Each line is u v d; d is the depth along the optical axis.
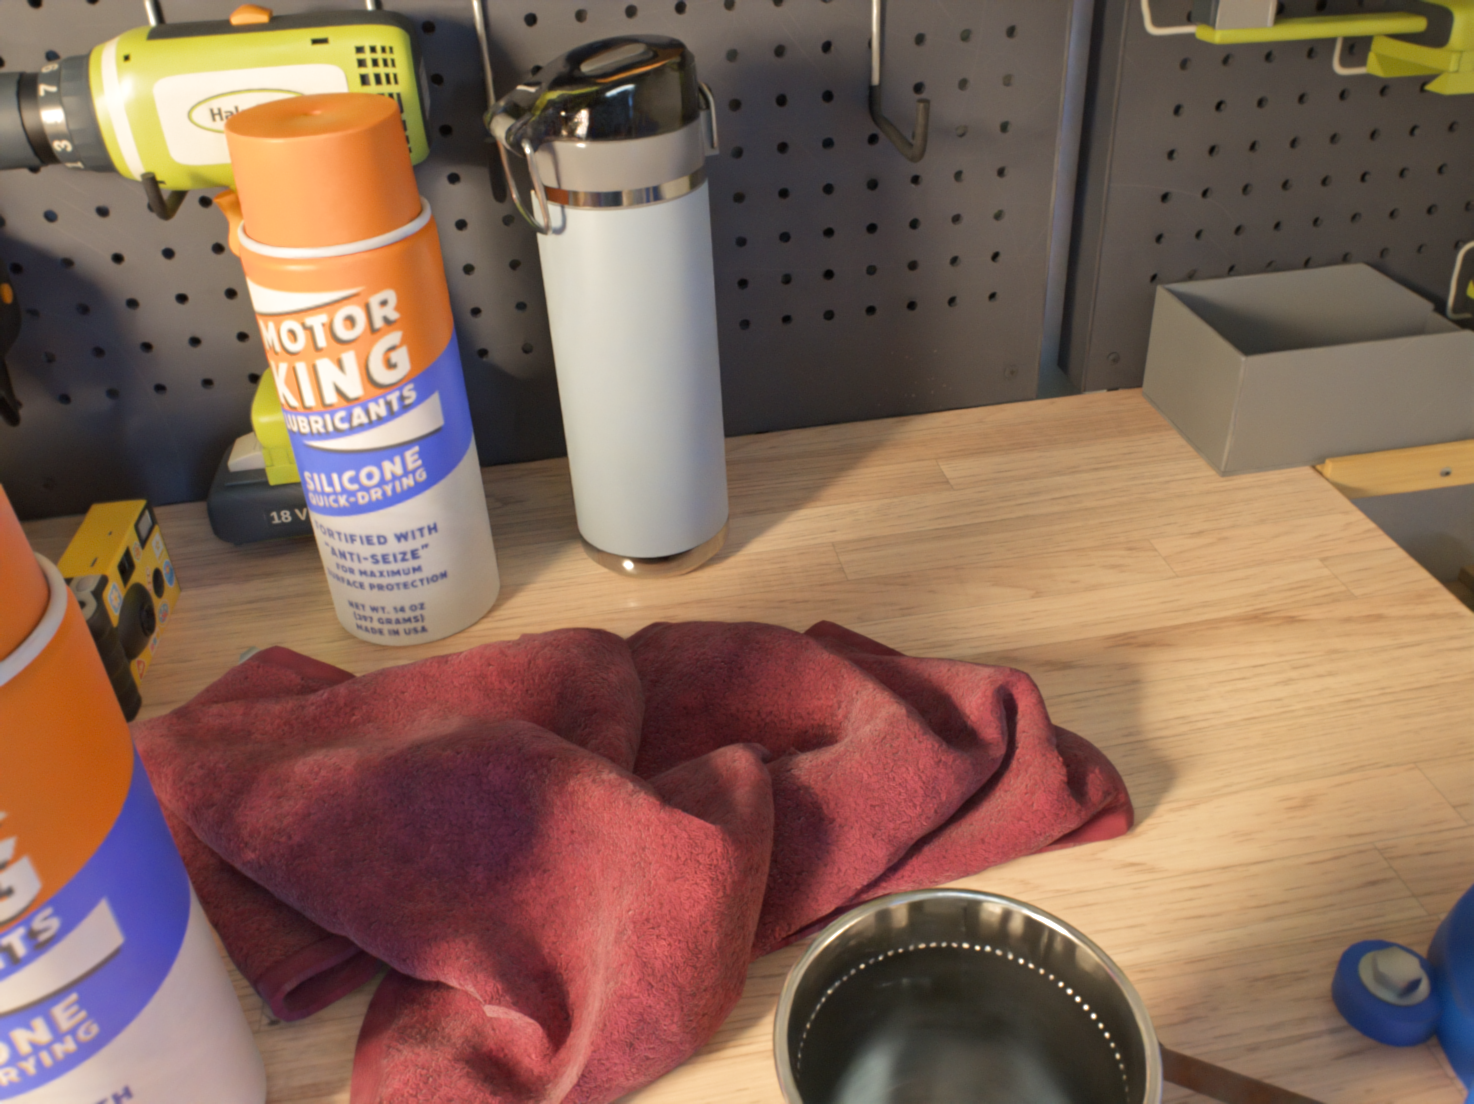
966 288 0.763
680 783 0.488
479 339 0.728
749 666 0.551
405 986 0.447
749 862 0.428
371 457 0.566
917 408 0.802
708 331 0.605
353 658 0.619
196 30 0.575
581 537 0.669
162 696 0.600
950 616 0.627
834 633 0.612
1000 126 0.757
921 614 0.629
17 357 0.688
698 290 0.587
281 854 0.472
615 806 0.439
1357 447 0.728
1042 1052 0.338
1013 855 0.475
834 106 0.692
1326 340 0.809
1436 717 0.552
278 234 0.517
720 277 0.733
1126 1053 0.303
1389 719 0.552
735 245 0.724
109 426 0.718
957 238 0.745
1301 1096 0.370
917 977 0.342
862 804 0.467
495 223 0.694
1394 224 0.790
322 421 0.557
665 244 0.563
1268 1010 0.435
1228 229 0.772
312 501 0.593
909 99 0.697
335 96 0.547
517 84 0.658
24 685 0.297
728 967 0.421
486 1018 0.433
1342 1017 0.431
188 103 0.572
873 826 0.463
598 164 0.538
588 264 0.564
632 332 0.579
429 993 0.444
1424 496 0.969
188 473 0.741
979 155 0.720
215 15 0.617
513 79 0.656
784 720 0.539
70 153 0.583
